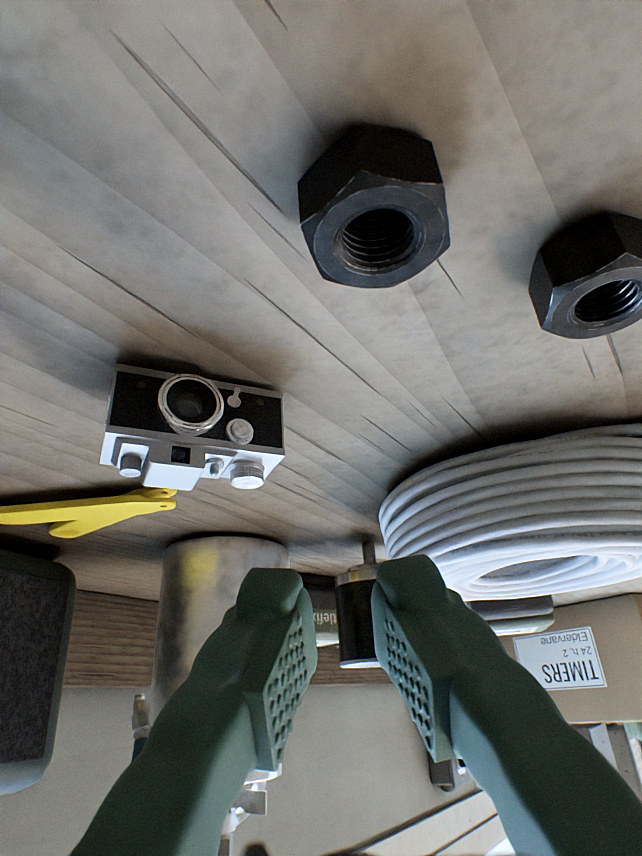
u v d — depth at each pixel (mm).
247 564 361
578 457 234
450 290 163
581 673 748
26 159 117
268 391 203
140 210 131
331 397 217
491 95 110
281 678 116
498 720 93
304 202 117
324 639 485
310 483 299
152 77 103
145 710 397
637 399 232
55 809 453
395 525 283
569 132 118
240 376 200
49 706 329
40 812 443
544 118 115
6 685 308
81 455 253
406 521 273
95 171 121
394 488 314
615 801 76
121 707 536
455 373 206
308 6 94
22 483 280
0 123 110
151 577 489
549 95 110
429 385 212
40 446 242
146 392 182
